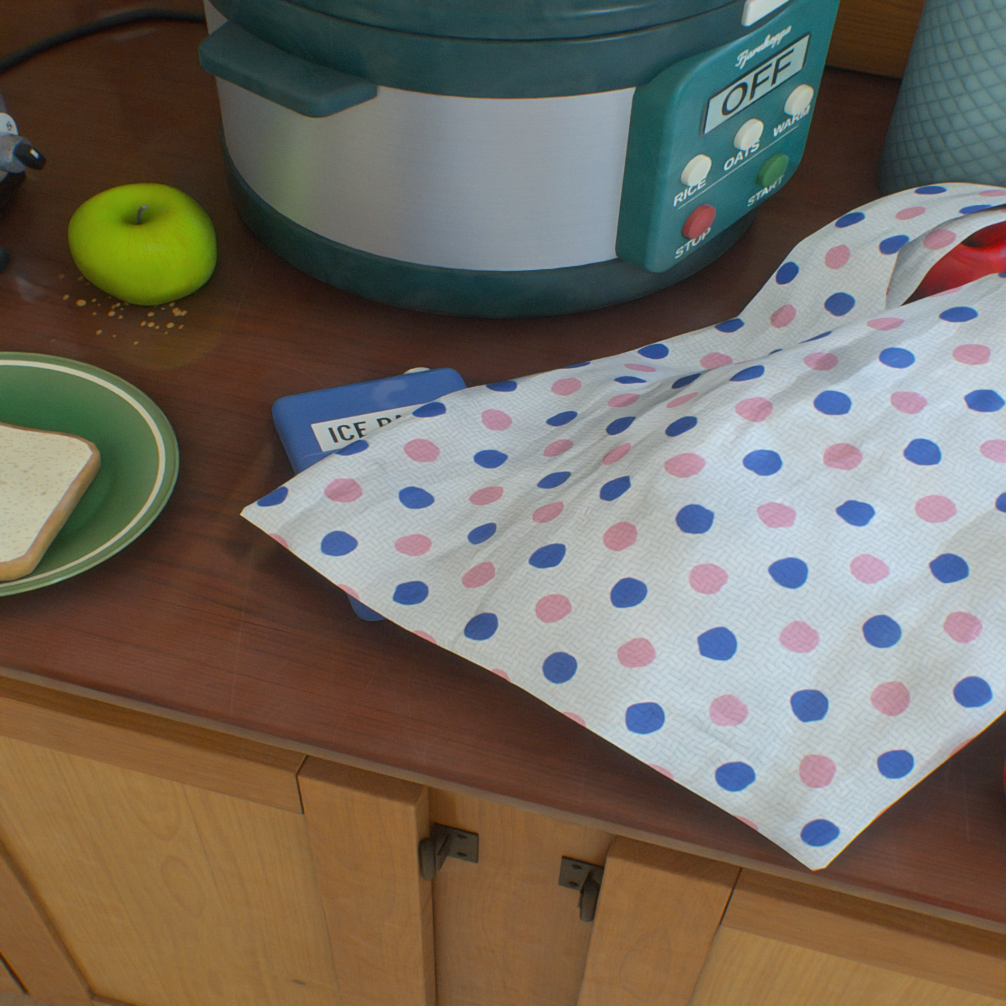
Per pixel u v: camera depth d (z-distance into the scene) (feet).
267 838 3.290
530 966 3.618
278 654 2.614
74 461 2.761
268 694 2.568
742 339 3.026
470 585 2.517
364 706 2.557
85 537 2.705
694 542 2.399
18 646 2.616
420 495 2.680
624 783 2.481
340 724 2.537
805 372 2.573
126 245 2.933
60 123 3.409
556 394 2.859
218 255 3.173
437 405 2.797
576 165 2.692
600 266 2.906
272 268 3.154
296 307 3.090
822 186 3.323
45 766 3.303
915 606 2.372
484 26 2.426
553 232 2.817
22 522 2.658
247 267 3.154
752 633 2.350
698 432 2.514
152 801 3.298
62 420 2.878
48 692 3.018
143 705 2.598
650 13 2.450
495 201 2.745
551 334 3.056
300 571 2.714
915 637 2.355
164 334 3.042
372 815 2.973
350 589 2.576
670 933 3.045
